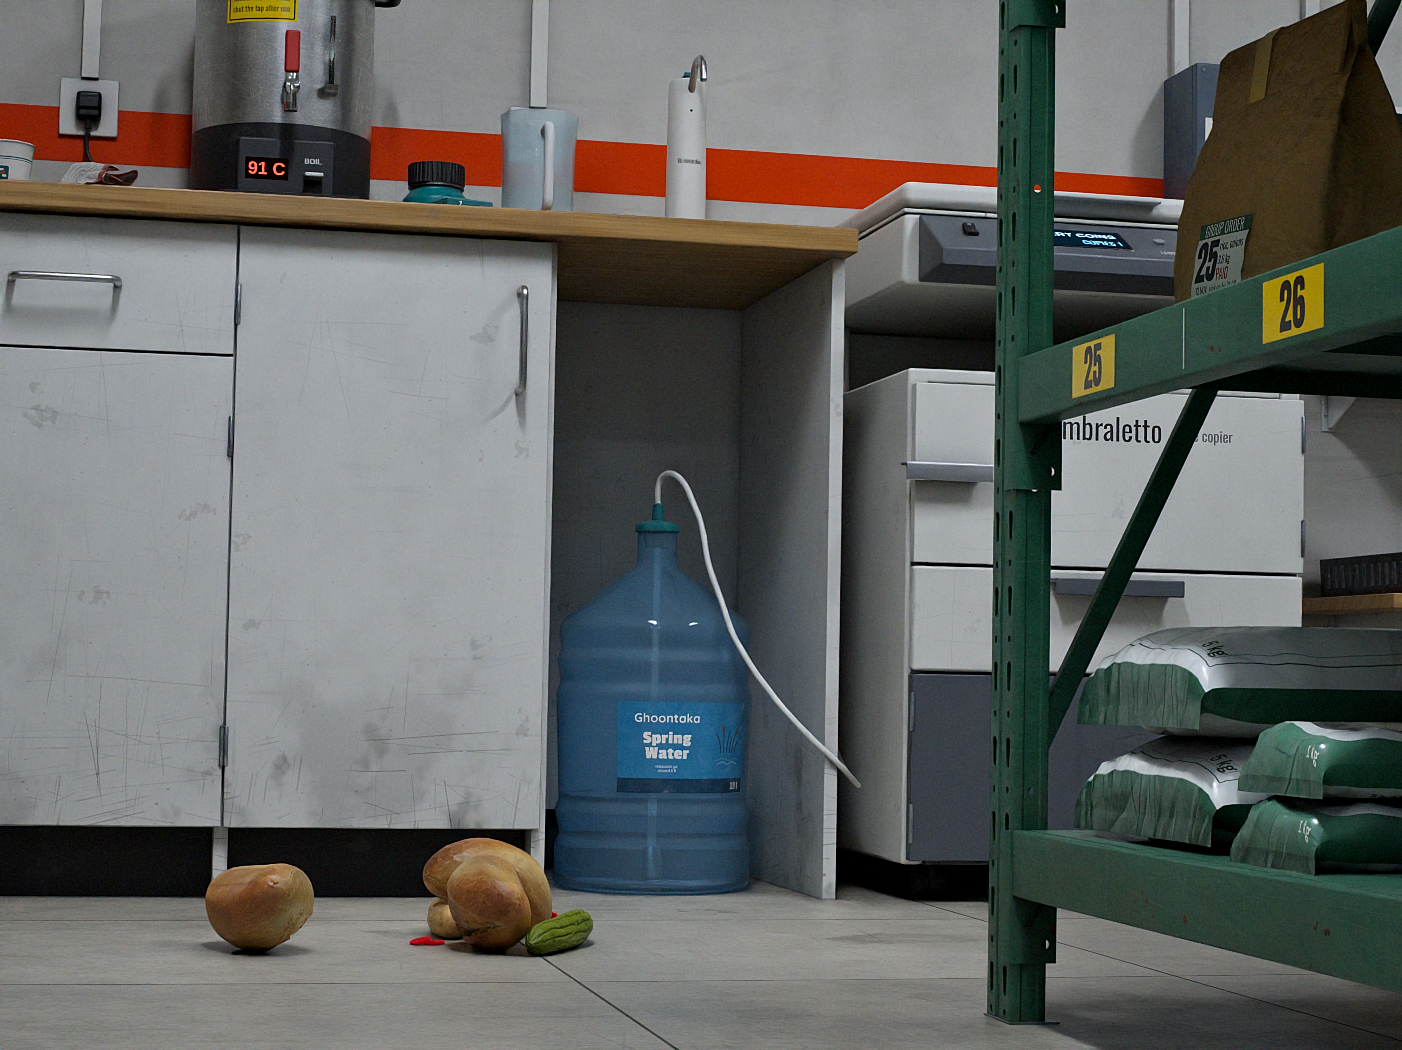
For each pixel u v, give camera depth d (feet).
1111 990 7.814
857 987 7.786
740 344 12.682
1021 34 7.147
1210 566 11.143
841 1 12.984
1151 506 7.255
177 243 10.379
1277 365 7.124
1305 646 6.258
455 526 10.576
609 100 12.684
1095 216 11.306
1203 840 6.076
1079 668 7.181
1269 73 6.781
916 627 10.826
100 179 10.239
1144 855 6.107
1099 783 6.696
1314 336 5.307
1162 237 11.252
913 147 13.030
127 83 12.155
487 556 10.600
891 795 10.999
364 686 10.458
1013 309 7.297
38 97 12.057
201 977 7.708
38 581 10.186
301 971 7.921
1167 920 5.958
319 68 11.374
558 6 12.650
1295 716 6.203
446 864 8.954
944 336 12.714
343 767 10.421
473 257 10.651
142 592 10.276
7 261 10.223
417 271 10.595
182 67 12.218
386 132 12.422
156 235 10.362
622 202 12.672
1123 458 11.077
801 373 11.521
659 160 12.723
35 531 10.194
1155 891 6.032
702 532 11.234
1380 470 13.527
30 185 10.161
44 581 10.192
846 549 11.806
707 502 12.603
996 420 7.250
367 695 10.459
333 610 10.445
